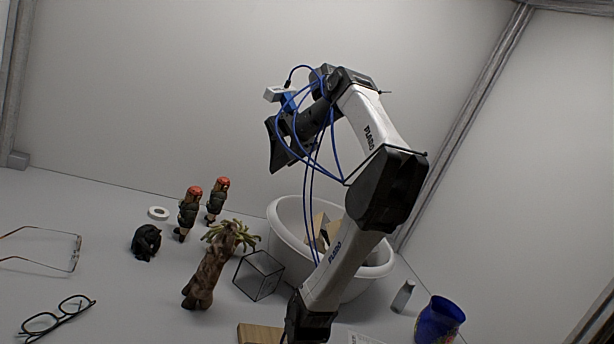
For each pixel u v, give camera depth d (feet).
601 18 3.394
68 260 2.831
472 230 4.076
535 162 3.621
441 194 4.607
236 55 3.680
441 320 3.311
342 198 4.602
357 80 2.551
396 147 2.105
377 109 2.363
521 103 3.917
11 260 2.643
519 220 3.623
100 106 3.593
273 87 2.884
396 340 3.442
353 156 4.405
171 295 2.910
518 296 3.452
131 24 3.381
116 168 3.858
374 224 2.287
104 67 3.469
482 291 3.791
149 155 3.880
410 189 2.169
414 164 2.156
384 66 4.054
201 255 3.457
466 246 4.095
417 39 4.016
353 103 2.441
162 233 3.523
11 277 2.526
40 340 2.233
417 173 2.149
